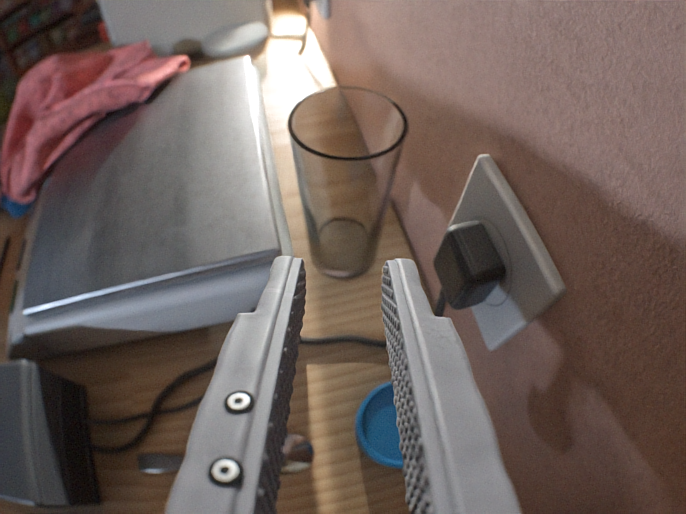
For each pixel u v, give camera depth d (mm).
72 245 229
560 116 121
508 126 158
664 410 87
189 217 243
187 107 308
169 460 229
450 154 225
